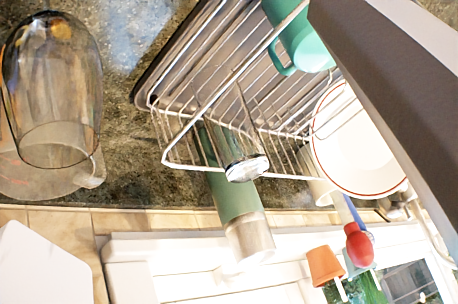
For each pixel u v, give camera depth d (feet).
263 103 2.391
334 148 2.382
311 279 3.217
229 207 2.186
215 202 2.276
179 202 2.453
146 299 1.973
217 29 1.786
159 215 2.356
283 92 2.228
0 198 1.768
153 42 1.750
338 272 2.938
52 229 1.898
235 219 2.153
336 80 2.267
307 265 3.283
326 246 3.074
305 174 3.018
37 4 1.376
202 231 2.460
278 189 3.120
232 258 2.577
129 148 2.374
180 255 2.207
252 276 2.781
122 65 1.805
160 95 1.922
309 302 3.069
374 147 2.238
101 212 2.128
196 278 2.567
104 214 2.133
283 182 3.210
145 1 1.548
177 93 2.076
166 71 1.790
